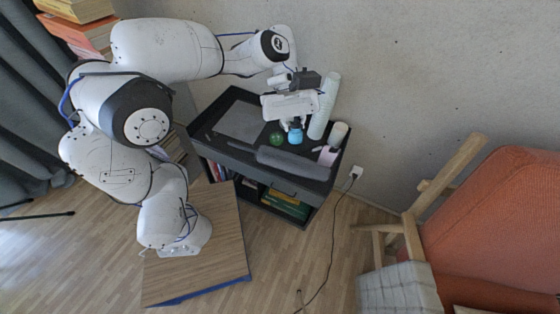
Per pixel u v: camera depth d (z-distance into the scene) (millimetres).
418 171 1024
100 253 1088
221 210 918
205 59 385
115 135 295
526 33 533
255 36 537
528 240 586
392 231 844
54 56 1027
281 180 872
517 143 737
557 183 473
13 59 936
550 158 471
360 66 767
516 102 650
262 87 1043
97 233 1145
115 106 283
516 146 506
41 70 1027
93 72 303
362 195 1379
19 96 992
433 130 833
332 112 976
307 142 992
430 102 758
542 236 568
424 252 714
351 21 674
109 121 284
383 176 1157
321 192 834
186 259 790
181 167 625
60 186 1283
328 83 761
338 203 1388
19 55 941
